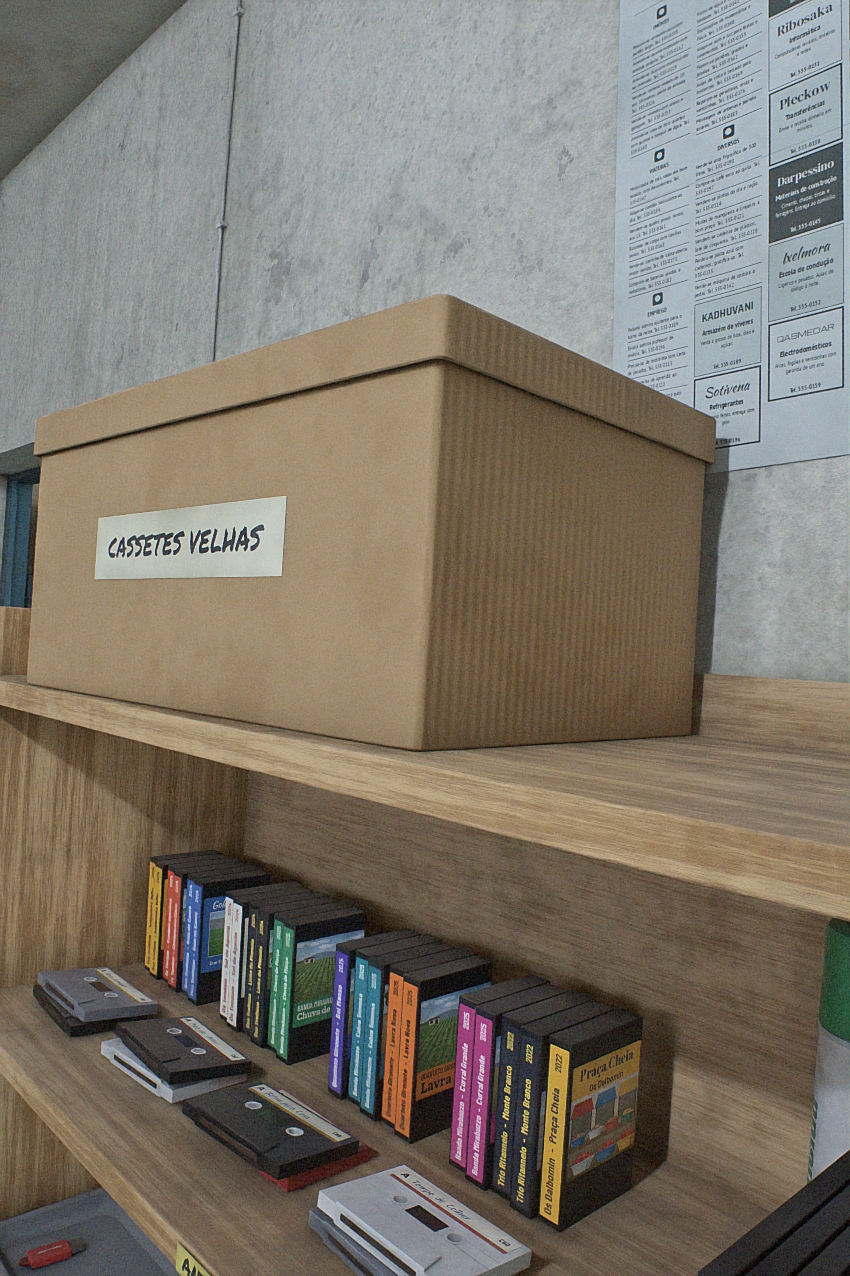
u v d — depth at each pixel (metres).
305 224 0.983
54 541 0.677
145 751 0.904
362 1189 0.510
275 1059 0.713
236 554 0.512
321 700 0.456
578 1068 0.519
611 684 0.519
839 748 0.532
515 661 0.457
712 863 0.274
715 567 0.610
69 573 0.657
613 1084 0.543
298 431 0.480
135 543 0.592
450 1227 0.483
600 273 0.691
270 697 0.485
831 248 0.559
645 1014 0.616
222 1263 0.471
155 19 1.265
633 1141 0.560
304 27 1.007
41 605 0.687
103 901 0.878
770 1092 0.550
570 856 0.669
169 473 0.568
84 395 1.394
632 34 0.677
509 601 0.452
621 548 0.522
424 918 0.777
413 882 0.789
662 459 0.551
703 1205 0.547
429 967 0.629
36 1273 0.751
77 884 0.860
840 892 0.246
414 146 0.858
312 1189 0.543
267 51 1.062
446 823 0.764
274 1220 0.510
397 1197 0.508
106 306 1.353
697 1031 0.588
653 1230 0.520
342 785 0.404
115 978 0.809
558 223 0.724
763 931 0.559
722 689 0.589
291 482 0.482
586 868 0.659
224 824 0.966
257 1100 0.606
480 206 0.789
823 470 0.560
